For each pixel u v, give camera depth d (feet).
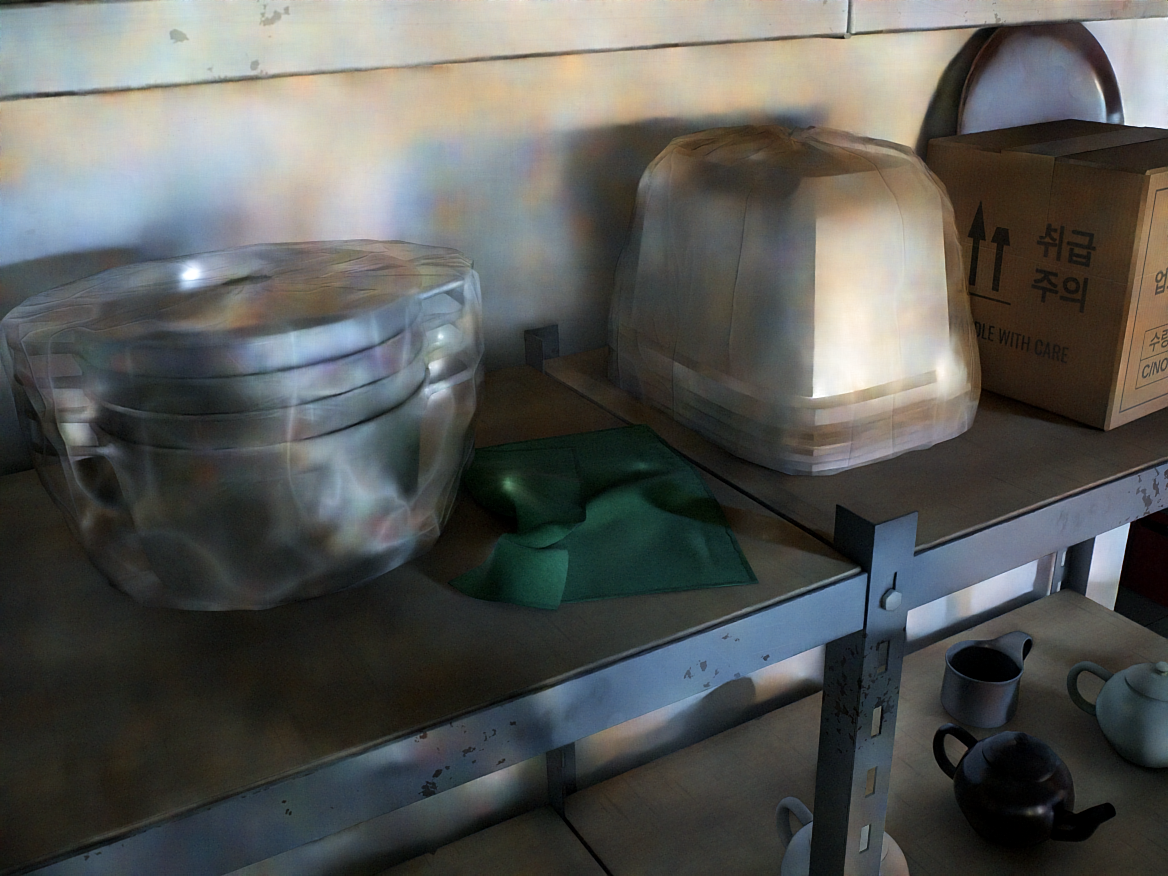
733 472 2.634
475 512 2.482
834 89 3.748
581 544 2.321
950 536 2.323
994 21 1.808
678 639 2.013
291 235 3.000
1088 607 5.160
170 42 1.214
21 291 2.710
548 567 2.176
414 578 2.222
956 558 2.337
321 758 1.721
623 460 2.704
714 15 1.544
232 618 2.102
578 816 4.001
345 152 2.998
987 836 3.762
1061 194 2.719
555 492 2.473
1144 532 10.993
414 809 3.883
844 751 2.410
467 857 3.830
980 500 2.461
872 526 2.168
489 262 3.323
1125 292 2.640
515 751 1.898
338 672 1.931
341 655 1.979
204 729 1.793
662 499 2.484
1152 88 4.572
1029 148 2.832
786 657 2.168
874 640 2.279
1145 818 3.884
